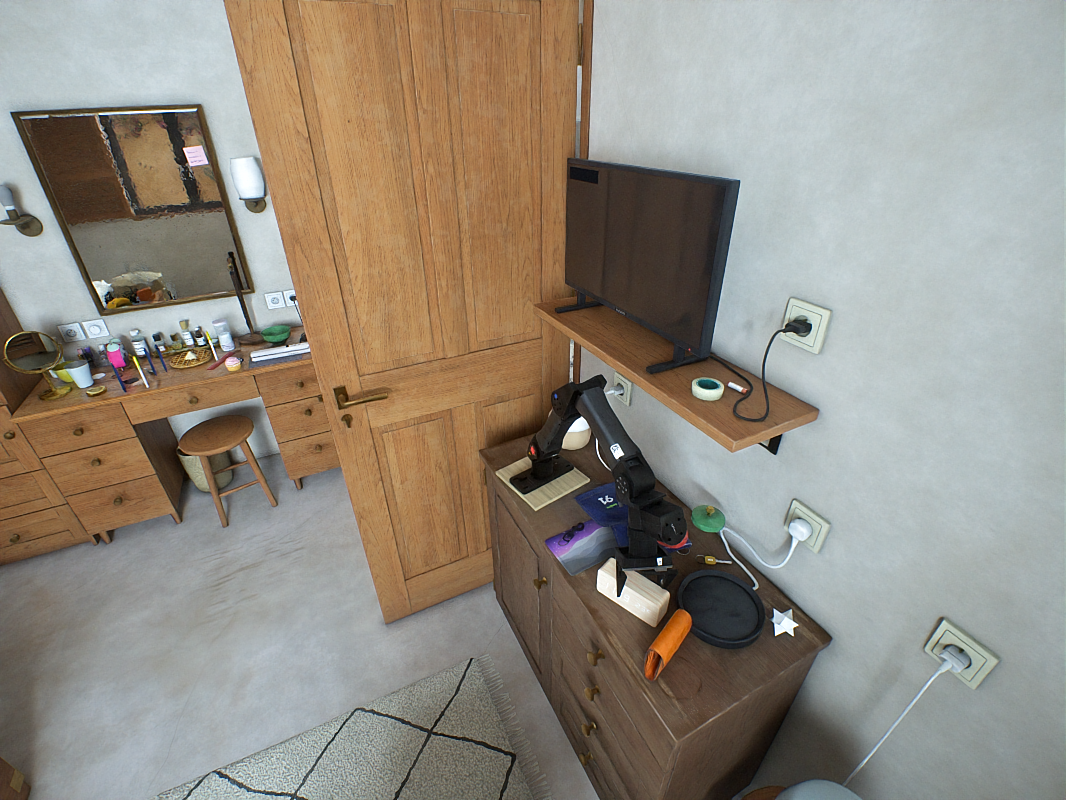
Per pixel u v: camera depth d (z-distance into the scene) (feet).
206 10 6.221
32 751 4.850
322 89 3.454
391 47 3.528
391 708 5.305
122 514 7.188
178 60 6.320
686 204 2.927
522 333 5.207
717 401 2.992
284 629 6.172
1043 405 1.944
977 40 1.848
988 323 2.054
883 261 2.387
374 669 5.723
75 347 7.203
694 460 4.089
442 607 6.466
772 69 2.656
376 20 3.412
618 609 3.399
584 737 4.269
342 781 4.689
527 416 5.735
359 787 4.646
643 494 3.132
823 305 2.733
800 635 3.200
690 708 2.811
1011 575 2.181
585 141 4.400
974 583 2.335
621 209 3.502
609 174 3.528
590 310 4.383
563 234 4.871
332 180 3.747
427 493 5.569
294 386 7.546
